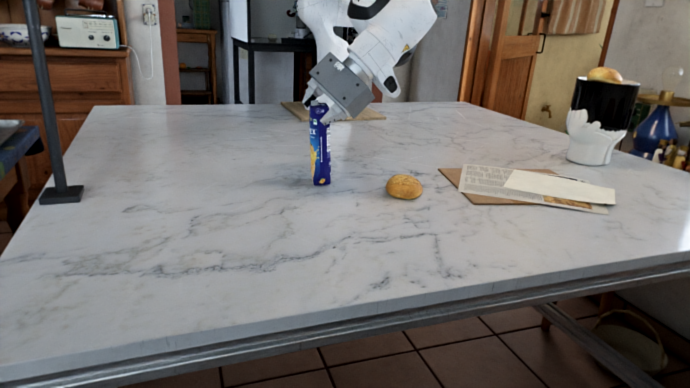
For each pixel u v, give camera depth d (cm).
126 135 124.3
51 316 52.3
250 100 419.4
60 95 237.8
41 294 56.1
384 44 86.3
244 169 103.2
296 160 111.5
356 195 91.9
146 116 146.3
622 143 189.1
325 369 158.5
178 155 110.3
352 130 143.4
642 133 158.3
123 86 246.0
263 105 173.3
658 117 156.6
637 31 180.1
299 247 70.4
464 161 118.1
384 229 77.9
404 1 86.5
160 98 292.6
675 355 175.1
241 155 112.9
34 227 72.2
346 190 94.3
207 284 59.8
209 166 103.9
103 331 50.4
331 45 155.7
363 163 112.1
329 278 62.6
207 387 148.3
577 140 120.7
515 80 331.9
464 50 282.0
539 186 101.3
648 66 177.0
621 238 79.6
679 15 165.5
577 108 117.9
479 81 290.4
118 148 113.0
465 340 176.9
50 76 231.8
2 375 45.6
